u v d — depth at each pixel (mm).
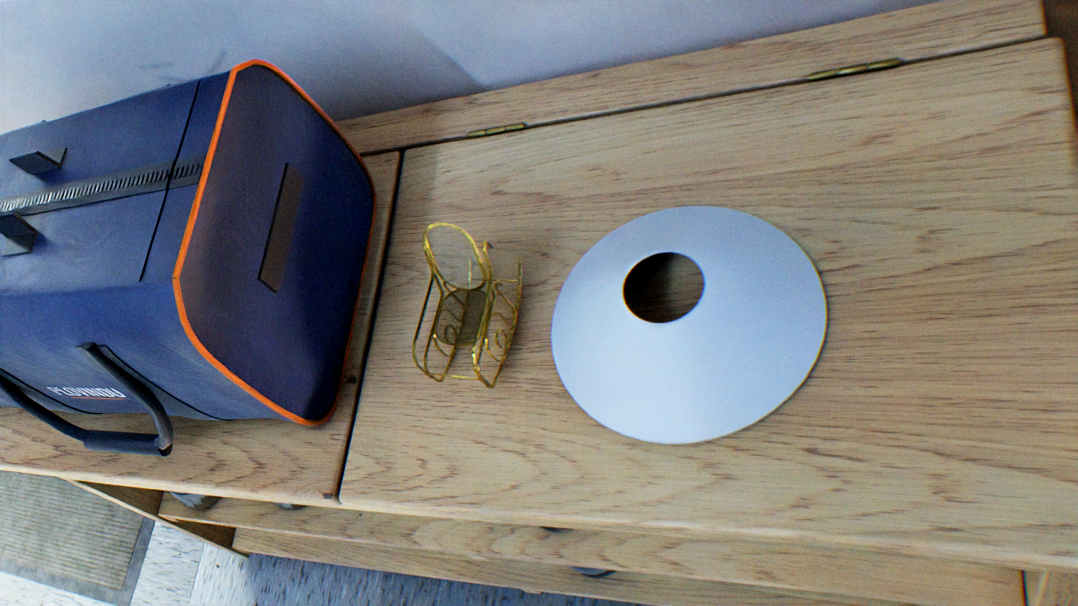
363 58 843
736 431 515
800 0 615
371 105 906
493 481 614
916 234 489
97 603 1466
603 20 700
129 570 1446
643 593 886
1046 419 418
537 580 970
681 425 533
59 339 711
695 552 729
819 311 505
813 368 499
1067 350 423
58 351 727
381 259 769
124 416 896
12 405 967
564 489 577
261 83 677
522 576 984
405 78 851
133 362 685
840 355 492
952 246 474
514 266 675
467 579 1027
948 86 509
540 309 645
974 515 420
